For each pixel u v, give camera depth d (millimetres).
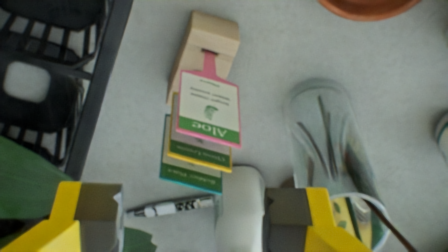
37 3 713
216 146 619
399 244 863
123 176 814
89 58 675
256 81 760
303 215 180
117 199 185
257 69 753
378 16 706
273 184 821
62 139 791
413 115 781
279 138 793
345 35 736
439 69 755
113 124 782
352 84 762
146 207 828
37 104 766
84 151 721
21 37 691
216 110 619
